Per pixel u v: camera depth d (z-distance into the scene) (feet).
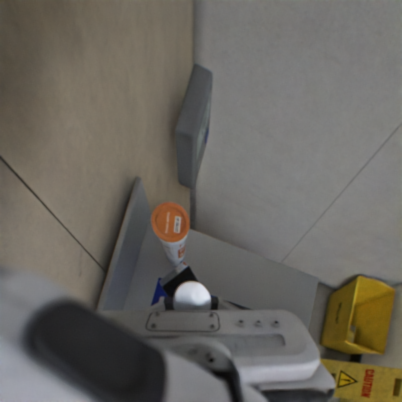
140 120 1.362
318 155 2.531
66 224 0.962
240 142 2.637
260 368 0.360
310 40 1.739
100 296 1.317
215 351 0.350
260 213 3.632
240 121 2.423
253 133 2.502
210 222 4.212
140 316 0.468
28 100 0.672
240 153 2.765
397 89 1.860
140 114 1.344
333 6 1.563
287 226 3.742
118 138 1.182
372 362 4.571
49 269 0.931
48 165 0.798
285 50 1.828
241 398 0.190
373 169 2.508
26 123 0.683
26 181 0.731
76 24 0.766
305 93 2.049
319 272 4.787
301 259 4.521
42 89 0.706
